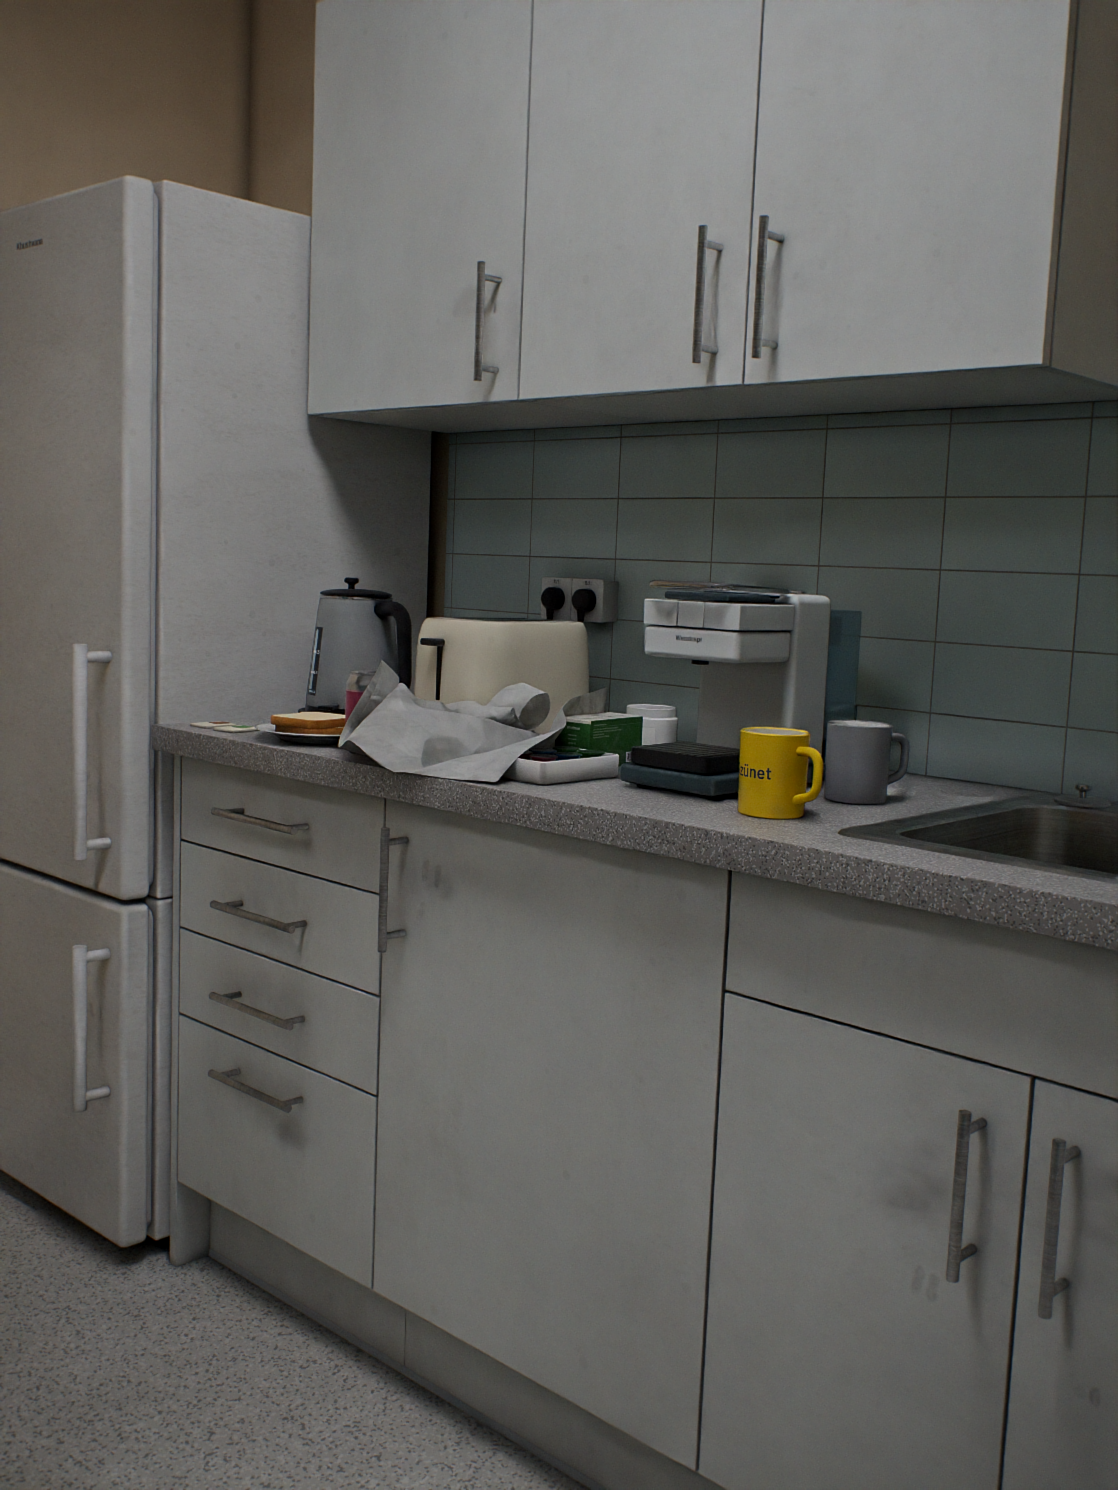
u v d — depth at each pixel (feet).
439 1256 6.500
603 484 8.060
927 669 6.777
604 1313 5.831
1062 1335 4.508
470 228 7.142
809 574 7.185
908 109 5.512
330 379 7.946
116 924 7.736
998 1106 4.609
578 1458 6.281
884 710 6.944
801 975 5.089
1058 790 6.380
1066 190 5.193
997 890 4.425
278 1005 7.219
